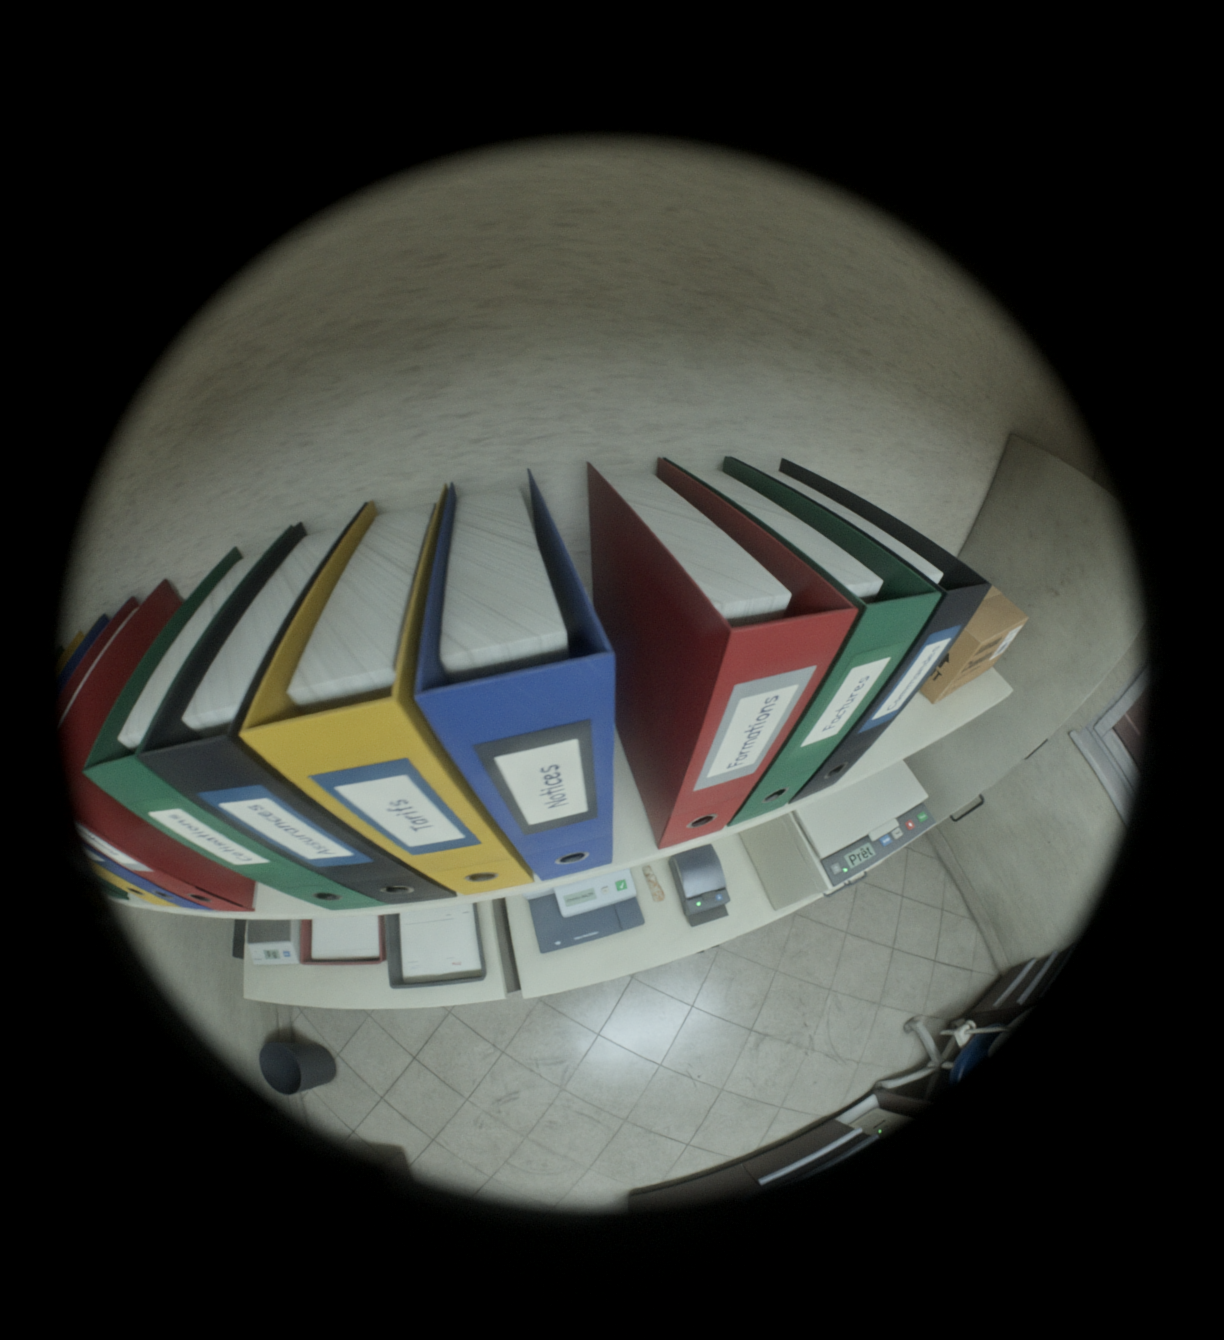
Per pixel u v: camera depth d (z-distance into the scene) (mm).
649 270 223
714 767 252
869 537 234
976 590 192
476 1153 727
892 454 414
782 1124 782
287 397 217
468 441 307
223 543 279
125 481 173
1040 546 421
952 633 225
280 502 280
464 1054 1071
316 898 281
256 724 128
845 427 375
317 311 175
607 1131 847
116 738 124
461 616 188
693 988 1292
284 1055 803
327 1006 591
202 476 224
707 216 183
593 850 322
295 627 171
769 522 271
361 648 173
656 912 946
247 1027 752
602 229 188
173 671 167
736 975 1314
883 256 199
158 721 122
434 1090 929
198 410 180
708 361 298
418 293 197
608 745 192
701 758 236
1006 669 555
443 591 211
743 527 247
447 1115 850
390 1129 739
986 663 505
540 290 222
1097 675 339
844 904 1476
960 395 344
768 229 192
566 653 188
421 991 663
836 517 260
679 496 307
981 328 251
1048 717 459
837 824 741
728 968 1341
